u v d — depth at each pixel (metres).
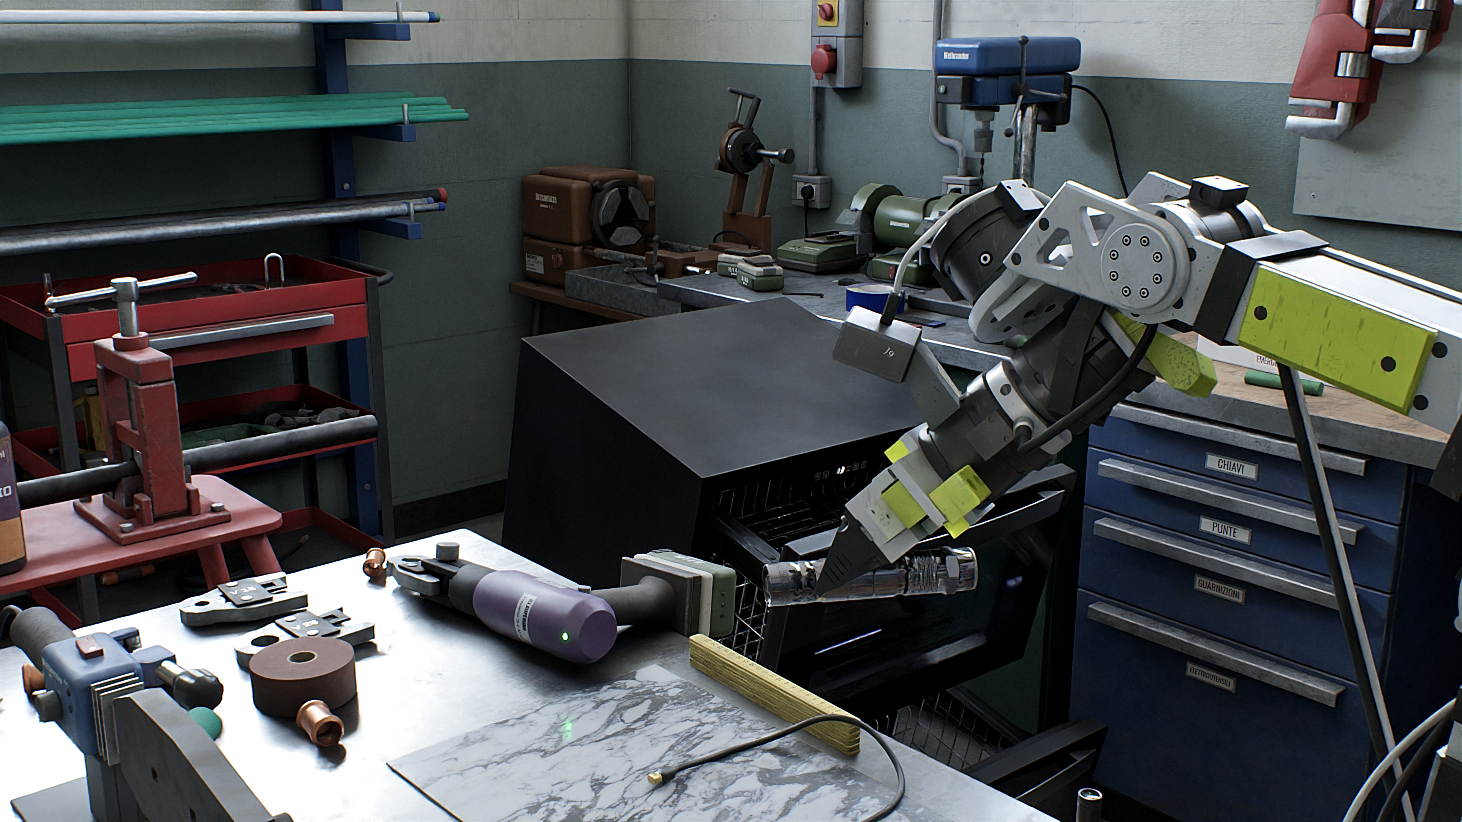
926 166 3.623
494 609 1.469
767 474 2.208
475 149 4.153
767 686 1.343
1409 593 2.240
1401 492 2.155
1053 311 0.810
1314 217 2.889
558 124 4.322
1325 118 2.743
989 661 2.425
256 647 1.437
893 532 0.740
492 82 4.145
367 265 3.625
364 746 1.283
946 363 2.852
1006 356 2.738
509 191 4.257
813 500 2.797
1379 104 2.717
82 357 3.037
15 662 1.449
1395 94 2.692
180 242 3.649
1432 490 2.217
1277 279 0.645
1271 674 2.336
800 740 1.293
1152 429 2.462
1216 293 0.674
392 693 1.383
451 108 3.800
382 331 4.076
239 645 1.442
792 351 2.583
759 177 4.094
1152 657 2.546
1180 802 2.556
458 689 1.391
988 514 2.216
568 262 4.092
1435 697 2.403
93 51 3.422
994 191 0.797
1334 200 2.815
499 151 4.207
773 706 1.341
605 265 4.138
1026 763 2.253
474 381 4.311
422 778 1.223
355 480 4.054
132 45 3.477
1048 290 0.781
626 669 1.433
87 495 1.804
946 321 3.046
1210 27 2.983
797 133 3.947
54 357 3.000
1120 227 0.703
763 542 2.152
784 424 2.317
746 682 1.369
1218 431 2.329
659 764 1.246
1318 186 2.834
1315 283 0.637
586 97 4.368
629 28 4.413
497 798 1.192
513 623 1.447
